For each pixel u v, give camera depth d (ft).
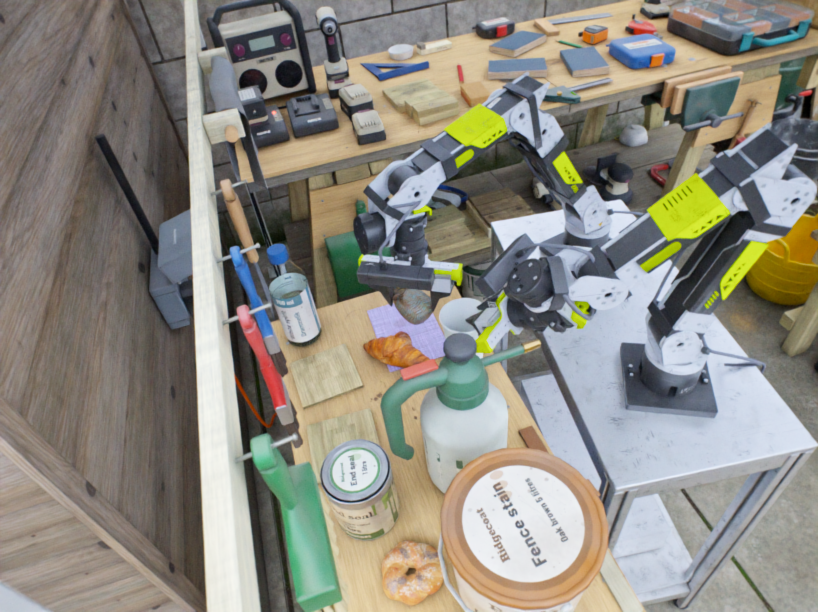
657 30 6.154
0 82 2.579
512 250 2.682
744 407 2.952
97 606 2.782
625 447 2.855
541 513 2.069
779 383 5.941
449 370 2.372
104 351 2.899
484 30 6.380
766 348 6.299
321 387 3.439
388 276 2.890
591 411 3.034
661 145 7.747
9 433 1.828
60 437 2.216
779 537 4.795
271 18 5.275
